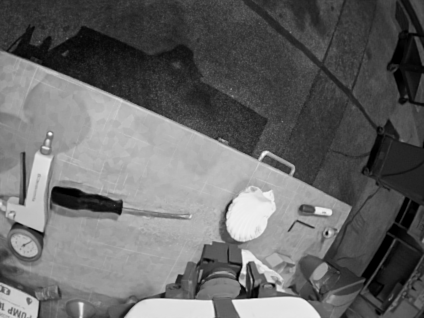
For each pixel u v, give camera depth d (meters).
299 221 0.541
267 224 0.505
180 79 1.189
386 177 1.819
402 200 3.014
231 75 1.285
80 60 0.967
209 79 1.246
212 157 0.405
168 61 1.136
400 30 1.864
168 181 0.388
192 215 0.414
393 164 1.781
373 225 2.668
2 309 0.234
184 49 1.146
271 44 1.317
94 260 0.376
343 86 1.650
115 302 0.420
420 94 2.428
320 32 1.426
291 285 0.643
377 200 2.479
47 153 0.283
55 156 0.306
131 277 0.416
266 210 0.464
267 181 0.467
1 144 0.263
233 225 0.446
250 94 1.364
